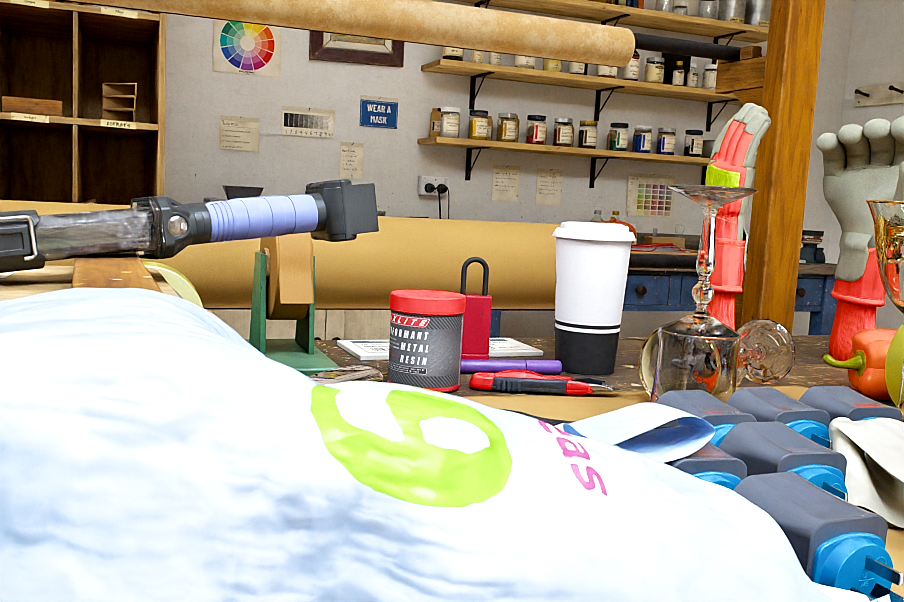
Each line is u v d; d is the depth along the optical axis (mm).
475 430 336
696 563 350
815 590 387
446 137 3265
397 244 1278
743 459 566
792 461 540
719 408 649
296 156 3297
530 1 3373
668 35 3805
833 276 3449
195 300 876
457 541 311
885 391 935
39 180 2967
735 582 350
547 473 344
